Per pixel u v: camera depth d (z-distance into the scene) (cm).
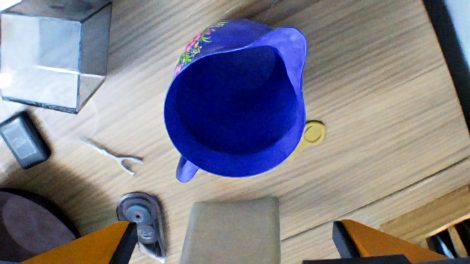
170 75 41.5
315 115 42.6
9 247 52.4
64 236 51.6
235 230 43.5
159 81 41.9
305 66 40.4
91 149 45.8
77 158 46.4
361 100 41.6
